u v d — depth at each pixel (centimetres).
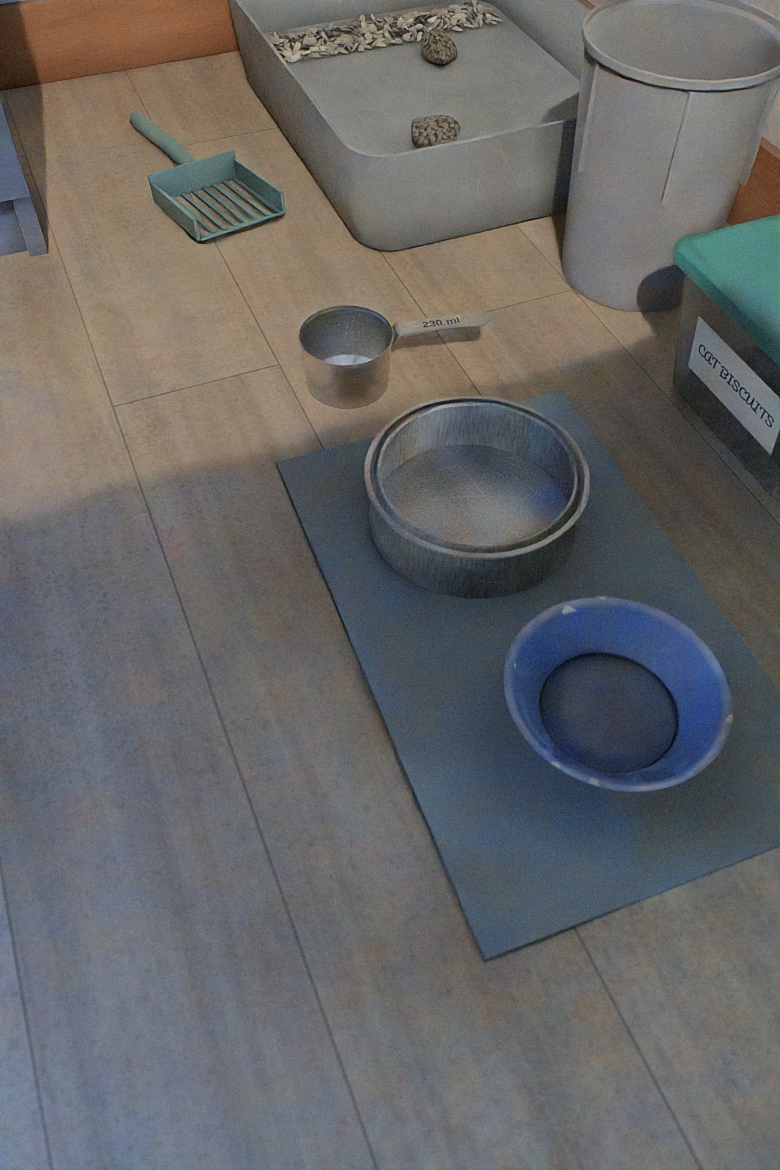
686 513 74.6
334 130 88.9
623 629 62.9
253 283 92.5
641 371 85.0
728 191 81.9
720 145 76.8
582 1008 52.2
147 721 62.8
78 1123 48.6
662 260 85.3
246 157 107.0
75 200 101.2
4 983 52.7
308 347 82.4
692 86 72.1
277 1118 48.8
